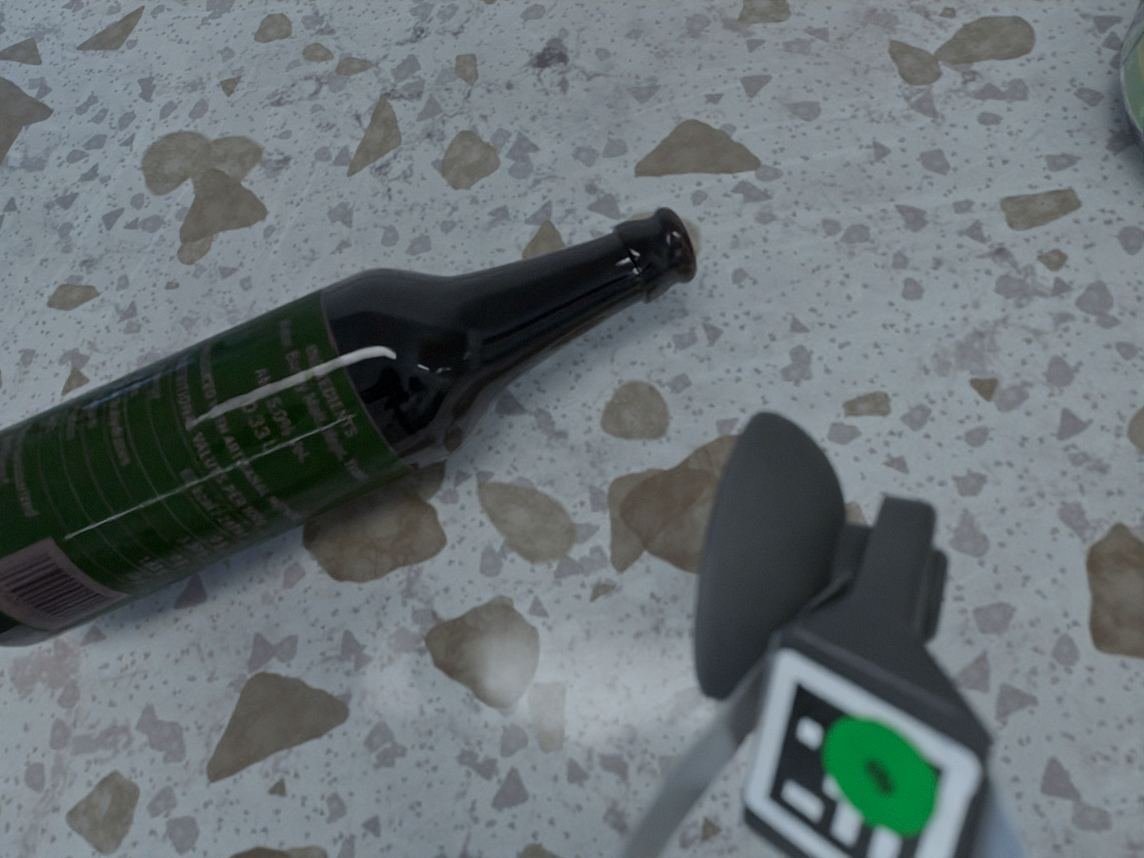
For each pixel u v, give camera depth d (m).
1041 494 0.198
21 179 0.301
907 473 0.205
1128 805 0.173
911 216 0.231
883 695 0.061
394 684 0.210
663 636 0.202
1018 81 0.240
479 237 0.255
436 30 0.290
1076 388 0.206
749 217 0.240
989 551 0.195
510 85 0.275
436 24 0.292
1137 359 0.205
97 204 0.290
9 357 0.272
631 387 0.227
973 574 0.194
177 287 0.269
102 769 0.215
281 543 0.229
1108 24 0.242
